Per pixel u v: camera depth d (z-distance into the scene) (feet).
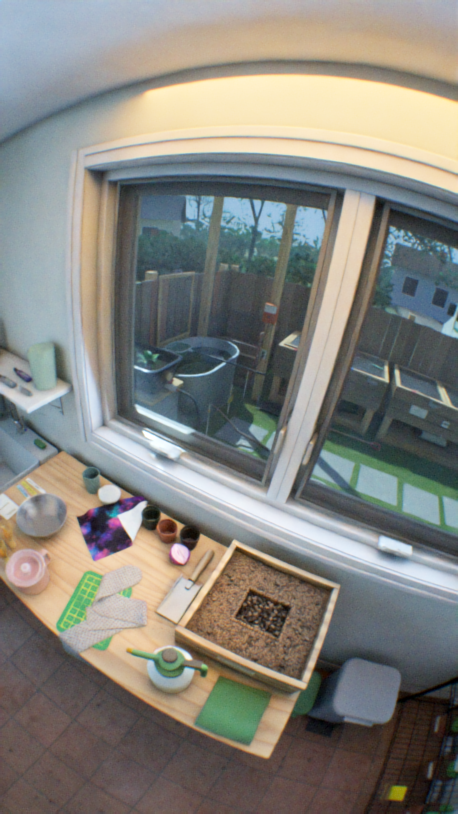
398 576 2.524
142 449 3.693
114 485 3.942
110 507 3.559
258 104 1.427
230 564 2.937
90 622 2.308
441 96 0.897
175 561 2.987
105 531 3.251
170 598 2.719
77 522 3.318
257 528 3.086
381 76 0.997
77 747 2.399
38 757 1.986
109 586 2.681
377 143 1.236
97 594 2.559
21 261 3.176
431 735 2.590
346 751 2.700
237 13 0.708
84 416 3.722
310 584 2.801
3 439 4.760
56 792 1.517
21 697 2.832
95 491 3.725
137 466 3.611
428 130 1.075
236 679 2.081
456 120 0.944
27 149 2.369
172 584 2.885
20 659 3.434
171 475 3.421
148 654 1.679
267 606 2.590
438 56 0.614
